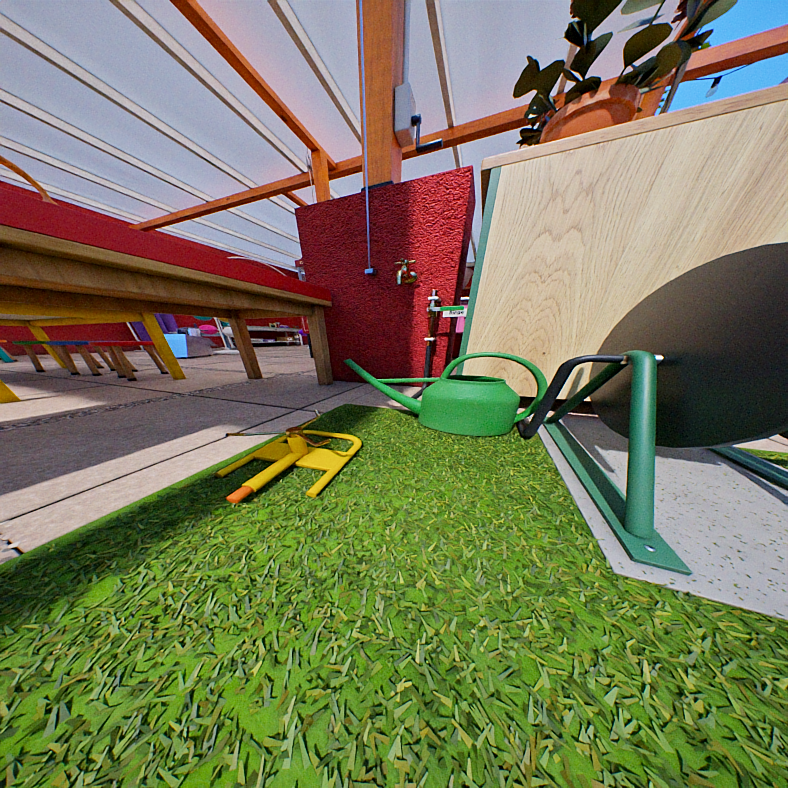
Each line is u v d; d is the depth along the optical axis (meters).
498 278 0.527
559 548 0.237
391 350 0.977
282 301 0.757
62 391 0.944
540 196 0.441
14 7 1.230
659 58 0.380
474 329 0.597
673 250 0.417
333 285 0.924
